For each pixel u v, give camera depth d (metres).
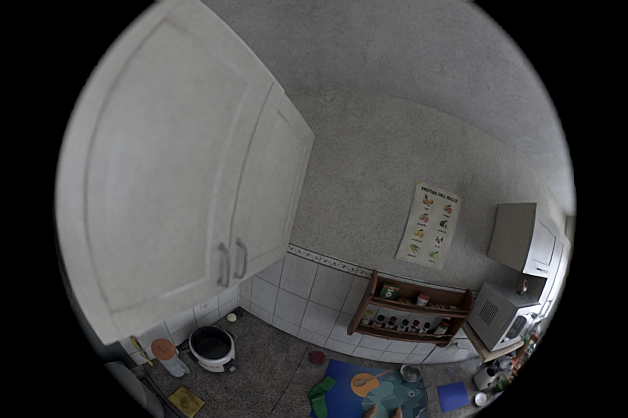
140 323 0.121
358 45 0.394
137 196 0.145
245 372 0.465
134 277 0.137
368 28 0.286
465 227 0.569
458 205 0.581
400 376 0.505
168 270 0.221
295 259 0.844
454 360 0.470
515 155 0.385
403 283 0.654
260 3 0.188
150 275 0.176
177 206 0.233
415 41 0.260
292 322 0.860
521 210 0.276
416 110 0.635
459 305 0.533
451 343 0.517
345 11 0.227
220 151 0.310
